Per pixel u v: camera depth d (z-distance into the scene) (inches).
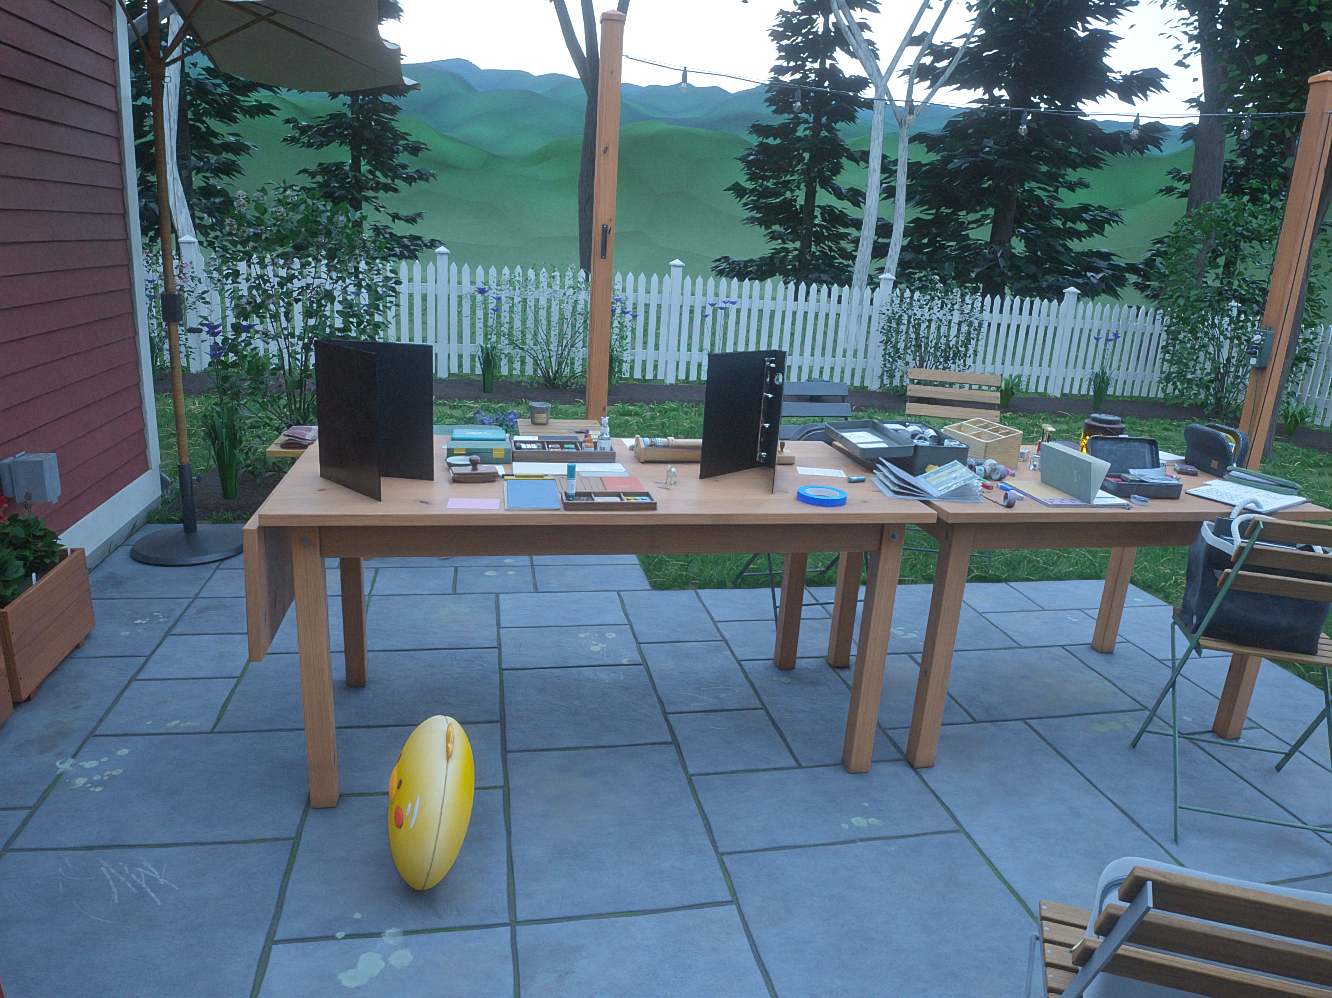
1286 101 238.28
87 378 127.92
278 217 155.91
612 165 150.29
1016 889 74.16
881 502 82.98
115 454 138.24
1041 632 128.21
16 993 56.45
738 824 80.97
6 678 86.30
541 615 123.51
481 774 86.03
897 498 84.74
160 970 59.77
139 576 126.93
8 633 87.27
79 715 90.28
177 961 60.70
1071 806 86.34
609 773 87.65
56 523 118.04
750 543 80.44
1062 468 89.88
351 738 90.39
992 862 77.60
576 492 77.38
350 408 73.94
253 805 78.61
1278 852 80.16
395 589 128.95
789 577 108.31
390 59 129.59
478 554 75.45
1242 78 227.31
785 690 106.75
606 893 71.14
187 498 136.34
